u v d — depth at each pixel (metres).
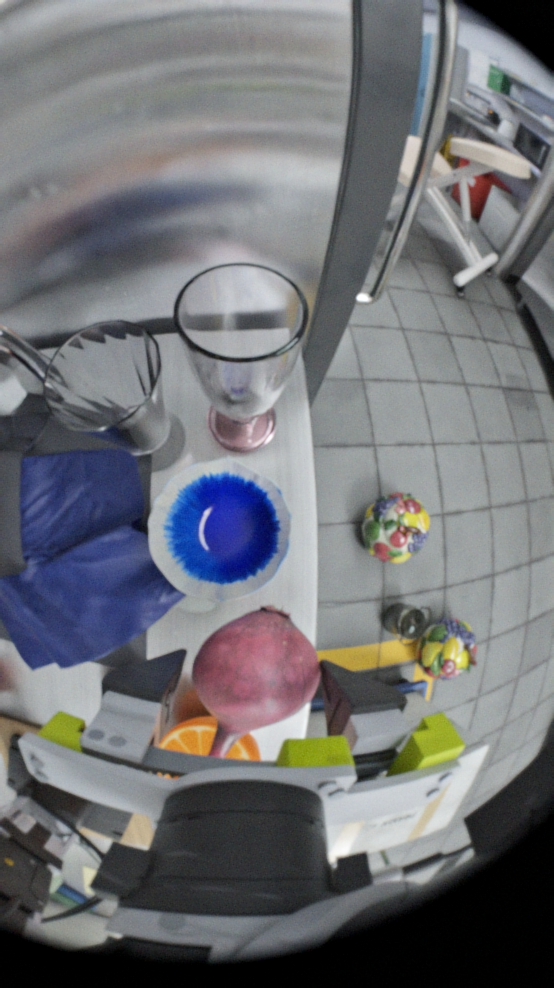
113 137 0.167
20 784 0.214
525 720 0.475
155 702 0.097
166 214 0.246
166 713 0.110
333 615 0.966
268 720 0.116
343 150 0.161
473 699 0.674
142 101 0.137
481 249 1.385
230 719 0.122
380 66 0.076
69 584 0.316
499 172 1.090
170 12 0.061
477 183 1.195
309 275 0.308
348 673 0.116
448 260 1.379
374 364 1.240
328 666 0.128
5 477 0.373
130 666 0.120
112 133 0.163
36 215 0.234
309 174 0.191
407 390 1.178
